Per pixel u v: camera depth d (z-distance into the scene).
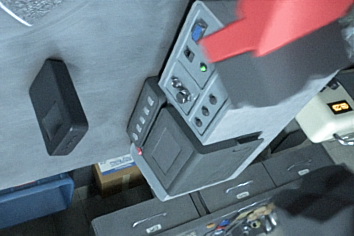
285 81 0.059
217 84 0.519
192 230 1.980
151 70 0.621
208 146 0.588
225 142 0.603
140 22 0.516
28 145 0.652
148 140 0.684
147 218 1.889
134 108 0.699
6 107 0.545
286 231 0.073
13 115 0.567
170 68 0.588
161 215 1.964
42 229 2.435
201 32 0.502
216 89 0.524
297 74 0.059
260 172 2.264
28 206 2.301
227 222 2.141
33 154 0.684
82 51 0.515
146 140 0.690
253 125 0.605
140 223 1.914
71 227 2.486
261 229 2.786
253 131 0.629
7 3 0.395
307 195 0.073
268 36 0.052
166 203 2.008
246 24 0.055
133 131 0.718
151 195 2.681
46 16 0.441
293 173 2.320
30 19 0.424
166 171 0.672
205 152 0.579
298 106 0.620
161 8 0.510
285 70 0.059
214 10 0.484
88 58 0.532
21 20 0.422
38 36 0.461
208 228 2.139
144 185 2.778
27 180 0.756
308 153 2.437
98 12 0.469
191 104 0.580
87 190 2.652
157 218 1.950
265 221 2.651
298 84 0.059
